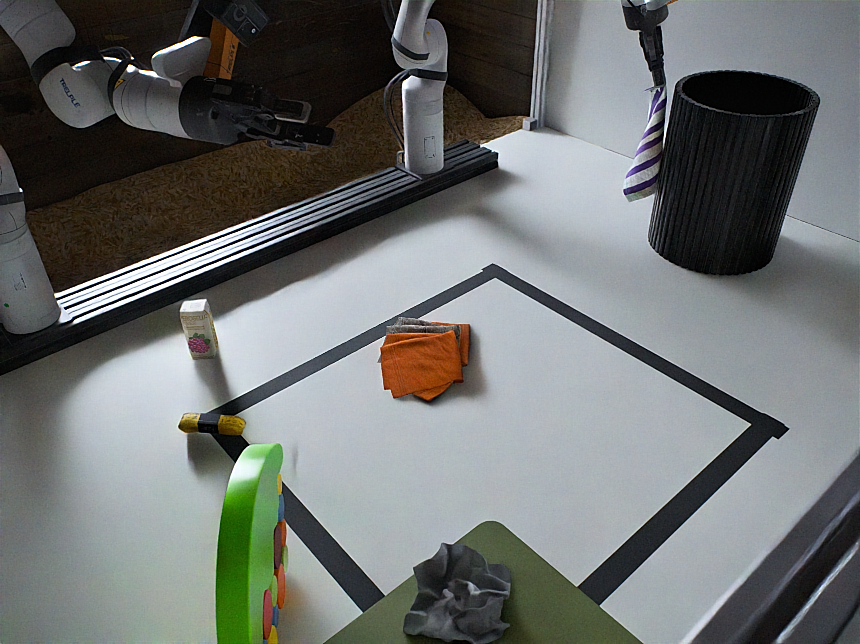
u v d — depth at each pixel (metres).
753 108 1.463
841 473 0.274
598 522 0.969
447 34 4.117
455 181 1.765
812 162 1.536
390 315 1.350
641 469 1.041
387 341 1.260
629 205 1.675
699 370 1.210
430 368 1.203
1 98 3.011
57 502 1.013
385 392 1.181
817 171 1.535
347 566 0.922
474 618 0.841
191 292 1.408
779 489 1.008
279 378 1.213
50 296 1.258
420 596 0.871
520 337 1.290
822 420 1.113
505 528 0.962
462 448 1.080
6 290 1.196
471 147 1.853
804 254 1.493
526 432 1.104
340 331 1.314
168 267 1.424
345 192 1.665
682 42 1.647
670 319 1.324
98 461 1.073
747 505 0.987
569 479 1.029
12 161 3.147
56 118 3.186
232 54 0.892
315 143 0.864
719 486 1.014
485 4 3.806
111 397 1.184
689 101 1.313
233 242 1.498
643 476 1.031
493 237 1.571
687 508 0.984
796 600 0.240
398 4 4.069
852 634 0.223
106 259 3.189
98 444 1.100
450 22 4.058
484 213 1.657
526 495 1.007
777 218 1.393
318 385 1.198
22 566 0.931
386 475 1.041
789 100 1.397
